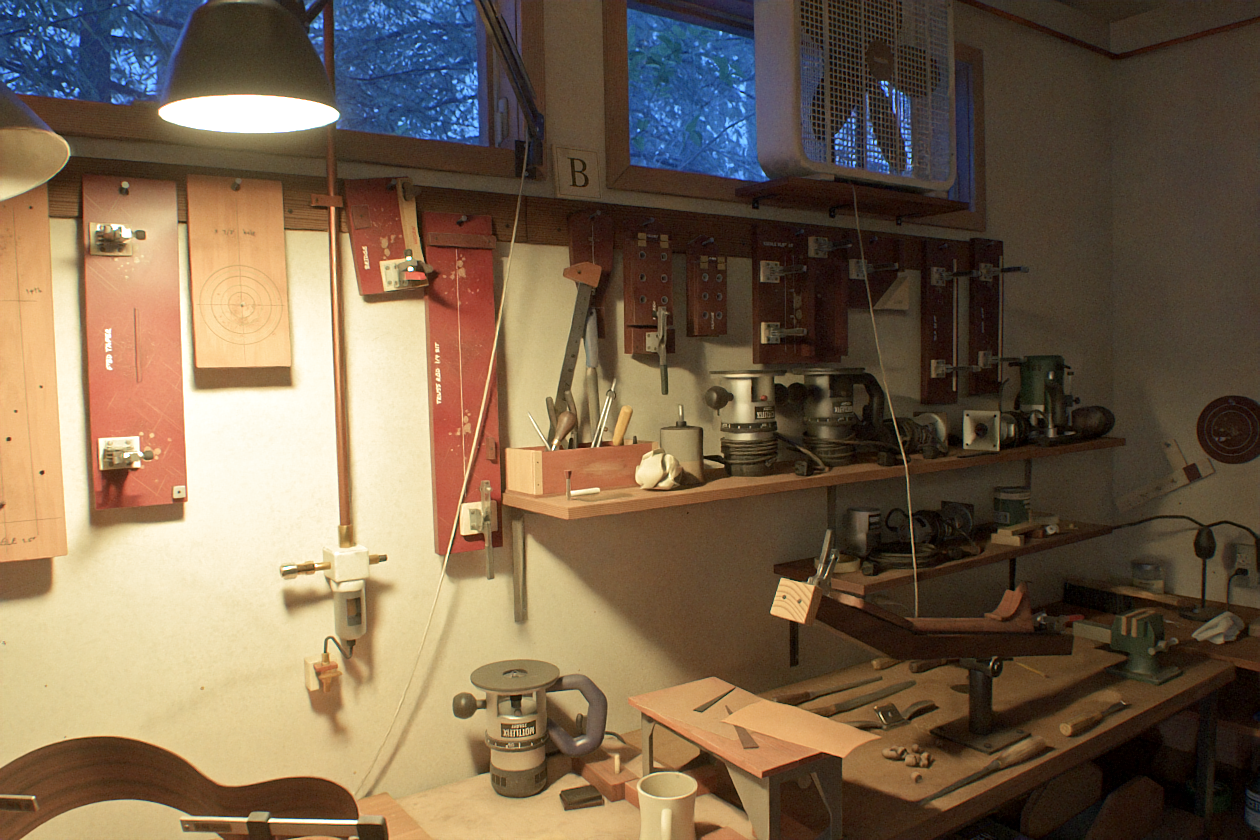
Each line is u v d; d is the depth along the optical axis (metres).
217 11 0.823
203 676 1.313
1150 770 2.477
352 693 1.441
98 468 1.198
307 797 1.072
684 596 1.818
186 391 1.288
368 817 0.903
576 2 1.628
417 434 1.489
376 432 1.450
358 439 1.434
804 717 1.330
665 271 1.697
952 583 2.315
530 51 1.561
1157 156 2.589
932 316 2.171
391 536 1.470
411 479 1.486
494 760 1.476
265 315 1.297
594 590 1.696
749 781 1.215
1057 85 2.520
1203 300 2.510
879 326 2.119
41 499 1.143
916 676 1.994
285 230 1.358
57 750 1.106
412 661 1.497
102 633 1.235
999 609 1.702
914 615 2.233
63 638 1.208
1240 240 2.420
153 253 1.223
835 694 1.901
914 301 2.188
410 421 1.482
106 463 1.196
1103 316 2.697
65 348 1.199
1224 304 2.464
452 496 1.482
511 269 1.575
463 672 1.551
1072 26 2.558
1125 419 2.714
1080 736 1.638
